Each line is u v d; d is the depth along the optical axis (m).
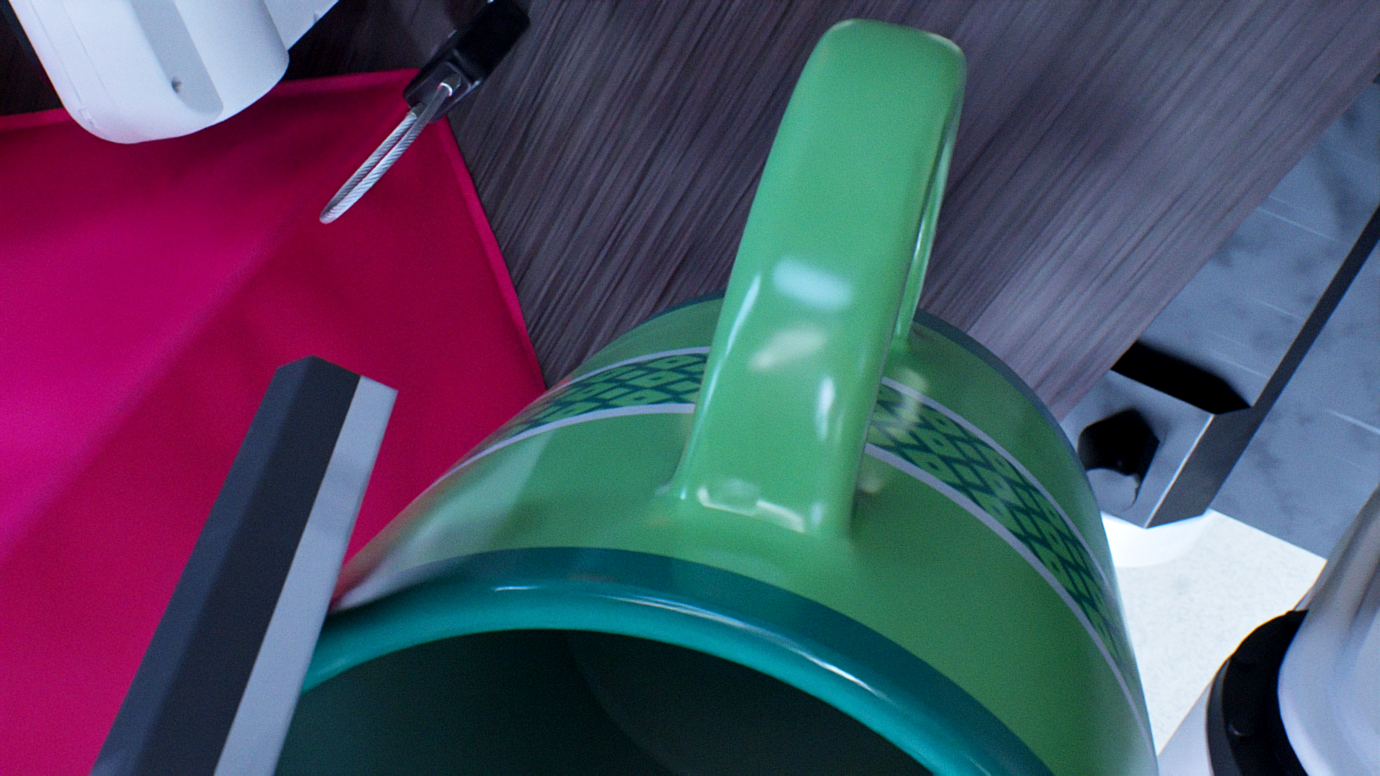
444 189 0.615
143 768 0.098
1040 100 0.541
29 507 0.446
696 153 0.593
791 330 0.147
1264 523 1.192
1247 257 1.070
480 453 0.183
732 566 0.140
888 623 0.140
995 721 0.136
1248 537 1.418
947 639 0.143
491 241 0.638
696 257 0.615
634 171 0.605
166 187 0.581
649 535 0.143
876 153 0.154
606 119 0.598
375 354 0.568
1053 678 0.152
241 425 0.513
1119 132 0.538
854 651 0.133
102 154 0.629
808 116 0.157
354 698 0.189
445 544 0.149
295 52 0.628
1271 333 1.091
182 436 0.490
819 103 0.158
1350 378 1.114
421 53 0.610
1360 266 1.062
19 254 0.574
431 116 0.529
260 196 0.559
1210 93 0.521
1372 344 1.097
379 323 0.571
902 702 0.131
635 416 0.175
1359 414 1.125
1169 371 1.129
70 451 0.462
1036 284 0.575
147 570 0.472
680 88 0.582
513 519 0.150
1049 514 0.188
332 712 0.183
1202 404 1.114
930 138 0.157
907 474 0.170
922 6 0.538
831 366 0.146
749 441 0.147
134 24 0.480
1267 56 0.510
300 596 0.116
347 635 0.140
